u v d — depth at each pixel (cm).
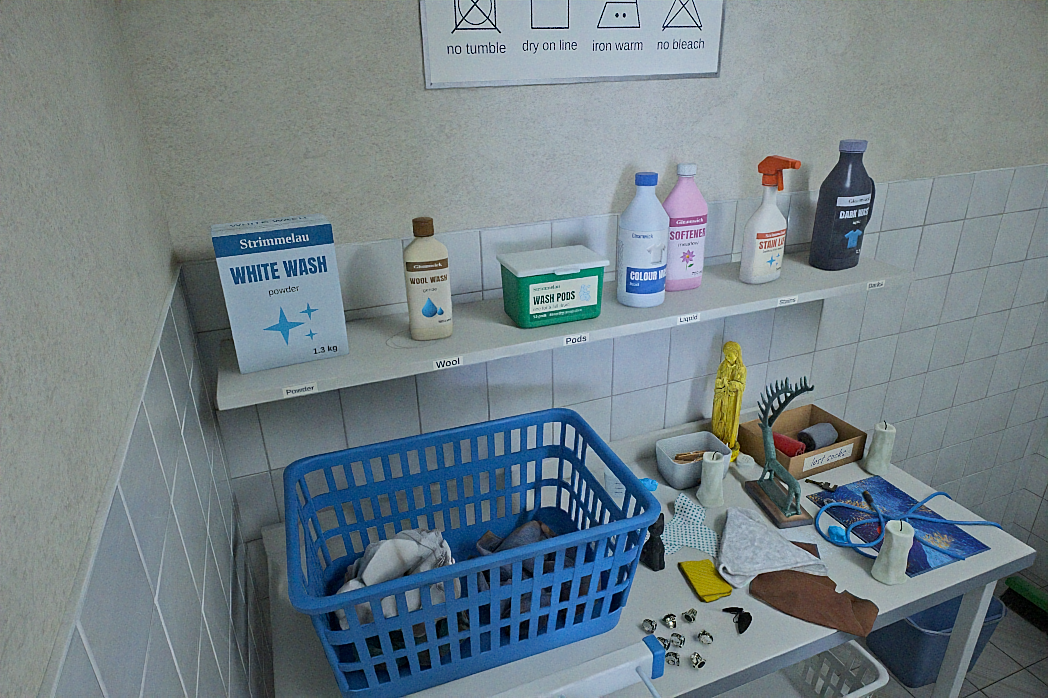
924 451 209.0
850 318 174.2
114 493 50.5
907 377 192.5
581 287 116.5
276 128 108.2
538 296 114.3
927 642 189.8
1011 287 195.0
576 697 68.3
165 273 96.5
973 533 132.0
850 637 112.6
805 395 174.9
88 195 61.1
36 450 39.0
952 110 161.9
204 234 110.0
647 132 133.4
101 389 54.2
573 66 122.3
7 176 42.1
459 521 139.8
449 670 101.5
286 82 106.3
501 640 110.1
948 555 125.9
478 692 101.5
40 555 36.9
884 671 151.1
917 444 206.2
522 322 116.0
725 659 105.9
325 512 134.2
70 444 44.8
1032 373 215.7
